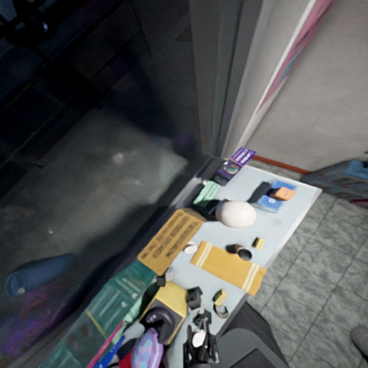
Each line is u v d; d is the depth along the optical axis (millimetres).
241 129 509
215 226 644
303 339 843
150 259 325
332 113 572
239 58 255
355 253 910
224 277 570
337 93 498
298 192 612
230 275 570
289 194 480
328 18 353
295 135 772
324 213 1013
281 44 240
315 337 835
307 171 1059
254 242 590
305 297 898
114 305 239
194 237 649
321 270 921
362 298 842
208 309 555
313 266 936
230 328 721
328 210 1013
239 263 576
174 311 464
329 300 870
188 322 556
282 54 253
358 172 713
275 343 738
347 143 675
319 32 381
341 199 1017
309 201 593
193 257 618
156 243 333
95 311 243
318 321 852
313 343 829
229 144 654
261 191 647
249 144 1059
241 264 573
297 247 987
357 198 924
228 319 532
